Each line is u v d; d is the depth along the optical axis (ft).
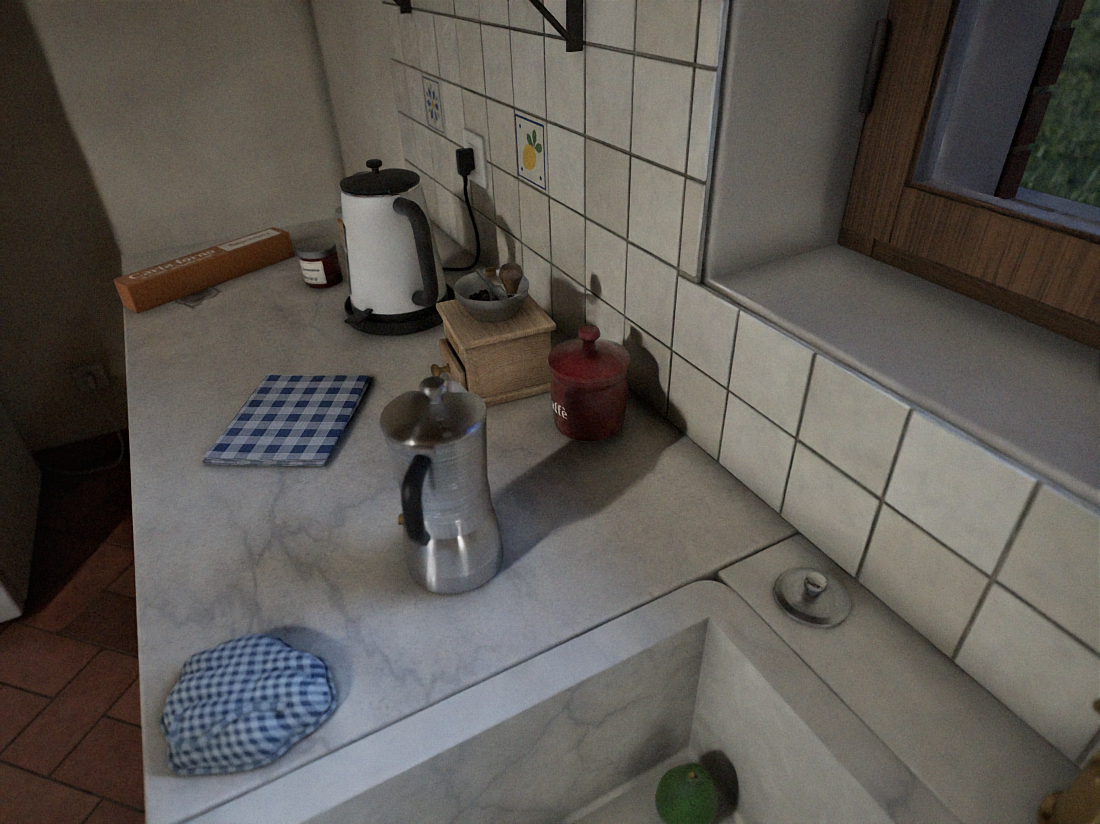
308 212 7.367
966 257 2.101
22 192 6.127
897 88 2.139
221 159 6.735
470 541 2.069
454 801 1.879
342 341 3.518
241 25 6.284
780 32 2.096
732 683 2.044
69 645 5.581
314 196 7.315
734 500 2.469
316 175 7.222
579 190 2.961
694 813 2.058
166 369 3.330
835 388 1.994
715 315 2.383
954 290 2.321
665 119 2.315
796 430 2.194
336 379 3.145
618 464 2.652
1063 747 1.676
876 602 2.083
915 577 1.933
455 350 3.012
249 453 2.710
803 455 2.194
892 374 1.912
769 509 2.427
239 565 2.271
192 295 4.019
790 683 1.867
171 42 6.104
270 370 3.298
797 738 1.823
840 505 2.111
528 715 1.848
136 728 4.977
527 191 3.419
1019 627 1.687
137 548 2.347
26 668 5.413
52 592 6.049
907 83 2.106
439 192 4.625
